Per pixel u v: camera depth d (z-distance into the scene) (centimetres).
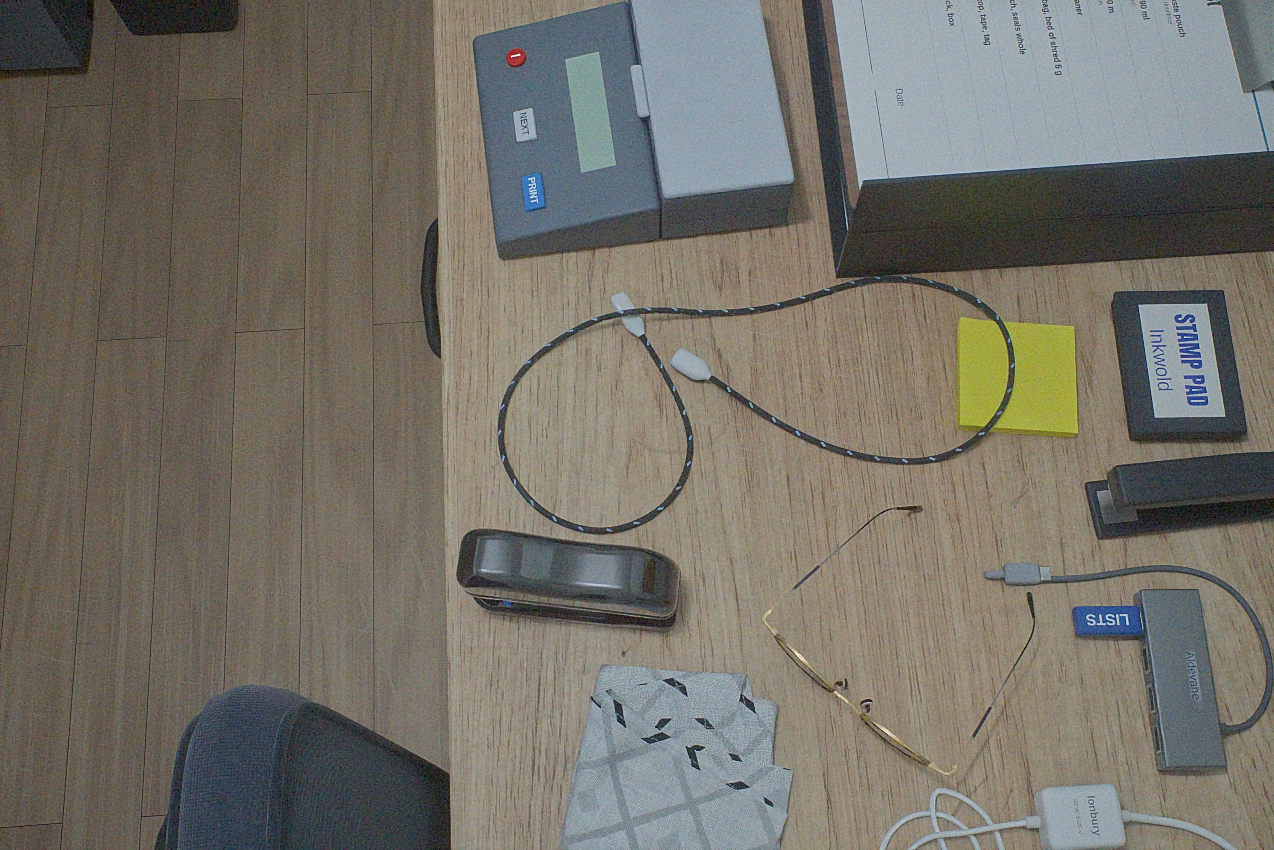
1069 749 89.4
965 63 98.0
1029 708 90.3
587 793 86.0
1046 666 91.2
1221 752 87.6
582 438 96.3
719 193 96.5
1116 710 90.3
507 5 108.1
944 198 90.6
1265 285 100.4
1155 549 93.9
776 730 89.7
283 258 183.2
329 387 177.2
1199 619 90.4
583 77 101.0
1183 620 90.3
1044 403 96.3
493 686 90.6
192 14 190.5
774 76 98.8
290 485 172.8
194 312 180.6
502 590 86.6
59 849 158.4
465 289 100.1
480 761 89.0
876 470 95.6
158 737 162.5
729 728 89.1
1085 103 96.9
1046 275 100.6
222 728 67.2
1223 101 97.0
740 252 101.1
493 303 99.7
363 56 193.6
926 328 99.2
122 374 177.6
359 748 79.7
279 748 67.6
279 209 185.6
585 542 87.9
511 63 102.1
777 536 94.0
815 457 95.9
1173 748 87.6
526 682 90.7
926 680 90.9
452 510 94.5
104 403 176.3
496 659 91.2
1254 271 100.8
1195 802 88.4
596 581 86.6
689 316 99.4
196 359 178.4
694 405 97.2
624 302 98.6
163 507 171.8
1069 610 92.5
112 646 166.0
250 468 173.5
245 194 186.3
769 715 89.1
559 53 102.0
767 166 96.1
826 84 105.4
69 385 177.1
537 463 95.7
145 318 180.2
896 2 99.6
